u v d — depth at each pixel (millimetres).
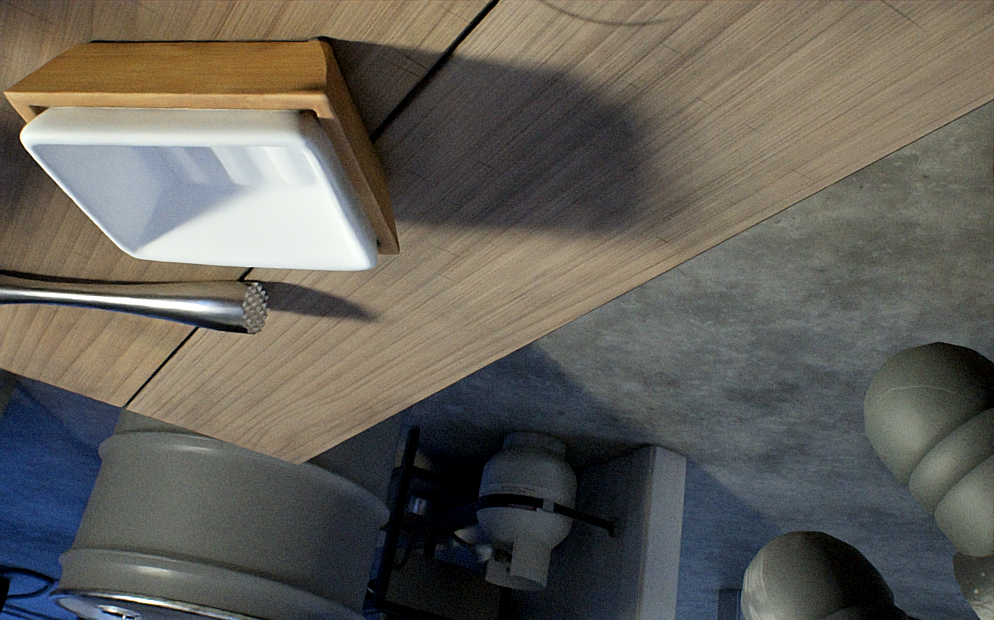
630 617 2835
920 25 296
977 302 2021
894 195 1757
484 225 439
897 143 345
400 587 3064
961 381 88
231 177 391
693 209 401
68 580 1871
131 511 1856
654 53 326
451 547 3989
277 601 1814
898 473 91
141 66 348
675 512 3001
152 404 748
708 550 3999
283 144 323
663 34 318
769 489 3231
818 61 316
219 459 1878
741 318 2249
